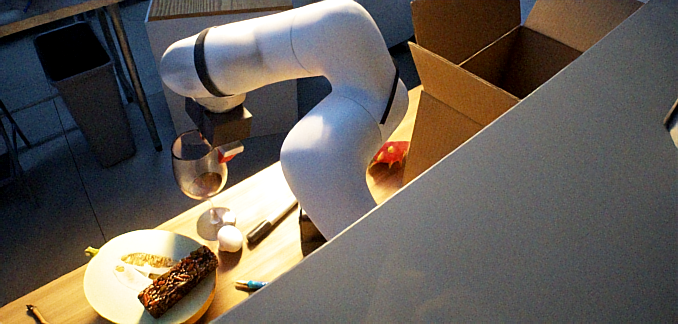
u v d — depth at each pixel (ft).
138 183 6.200
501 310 0.496
